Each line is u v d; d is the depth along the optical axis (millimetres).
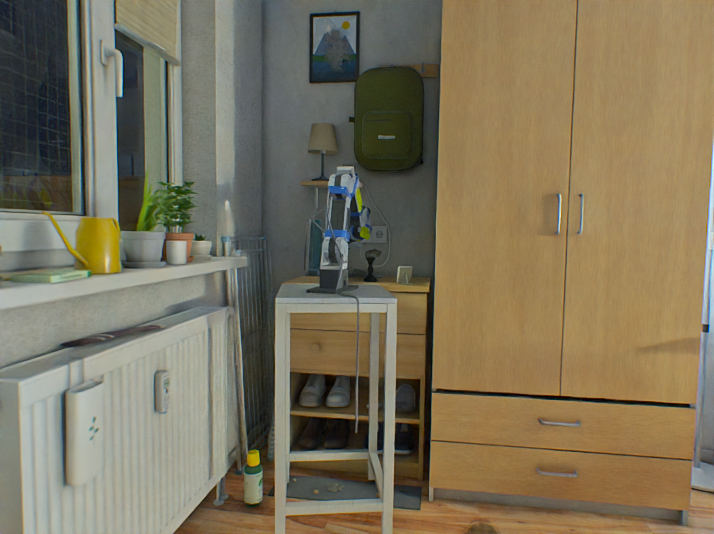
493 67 1757
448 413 1867
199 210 2008
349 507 1630
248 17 2272
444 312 1841
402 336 2034
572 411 1800
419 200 2409
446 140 1798
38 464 949
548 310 1786
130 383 1233
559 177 1750
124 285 1230
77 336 1238
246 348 2229
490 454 1855
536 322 1795
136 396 1265
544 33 1724
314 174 2476
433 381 1865
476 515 1828
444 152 1802
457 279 1826
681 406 1814
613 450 1788
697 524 1792
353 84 2417
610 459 1792
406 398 2175
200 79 1970
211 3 1942
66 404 998
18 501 915
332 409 2169
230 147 2114
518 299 1799
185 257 1554
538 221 1770
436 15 2338
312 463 2168
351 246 2204
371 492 1968
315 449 2200
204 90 1970
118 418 1187
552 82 1732
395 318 1598
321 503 1633
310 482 2039
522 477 1843
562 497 1826
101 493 1133
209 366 1665
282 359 1571
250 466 1859
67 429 1000
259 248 2389
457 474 1878
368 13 2384
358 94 2222
